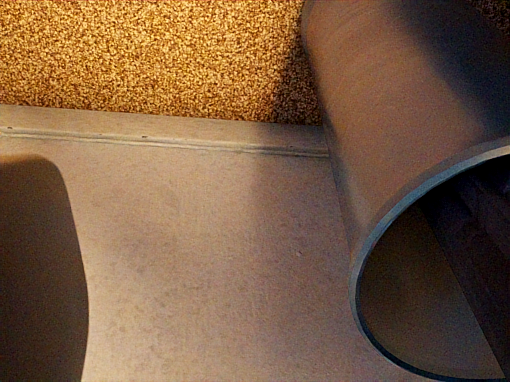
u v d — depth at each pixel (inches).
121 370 16.58
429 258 17.07
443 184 11.12
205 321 18.43
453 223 9.66
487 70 12.76
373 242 10.99
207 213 23.39
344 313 19.22
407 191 10.45
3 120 27.76
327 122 17.40
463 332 14.64
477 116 11.20
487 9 26.26
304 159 27.74
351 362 17.49
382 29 16.76
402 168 11.42
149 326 18.07
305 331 18.40
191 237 22.00
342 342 18.13
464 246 8.88
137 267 20.33
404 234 17.91
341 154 14.86
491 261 8.12
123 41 27.25
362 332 12.61
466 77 12.63
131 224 22.39
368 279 13.96
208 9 26.32
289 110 29.45
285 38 27.13
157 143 27.49
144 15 26.50
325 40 20.32
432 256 17.17
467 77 12.62
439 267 16.74
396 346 13.54
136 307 18.71
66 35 27.09
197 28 26.86
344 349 17.90
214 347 17.56
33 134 27.26
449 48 14.13
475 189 9.52
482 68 12.87
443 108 11.93
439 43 14.52
